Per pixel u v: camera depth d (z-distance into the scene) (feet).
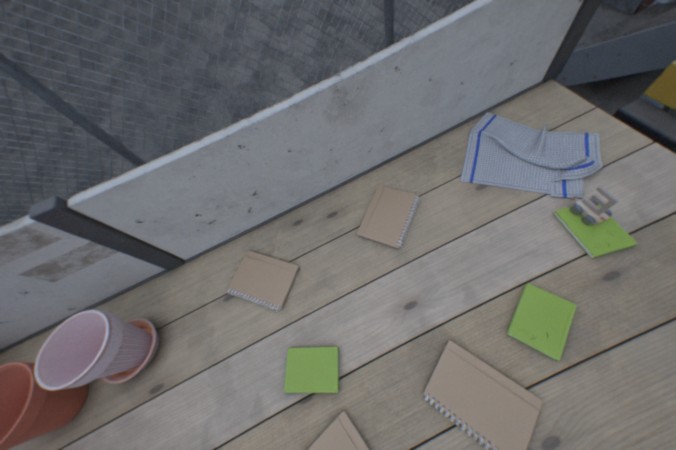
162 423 2.645
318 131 2.676
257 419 2.495
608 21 7.675
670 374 2.128
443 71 2.757
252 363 2.713
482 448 2.124
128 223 2.634
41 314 3.146
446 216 3.002
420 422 2.256
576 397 2.156
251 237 3.388
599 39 6.519
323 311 2.797
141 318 3.021
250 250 3.305
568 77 6.641
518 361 2.312
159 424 2.647
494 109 3.531
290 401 2.502
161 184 2.443
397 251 2.930
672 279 2.382
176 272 3.371
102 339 2.850
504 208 2.917
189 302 3.152
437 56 2.590
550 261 2.604
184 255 3.325
